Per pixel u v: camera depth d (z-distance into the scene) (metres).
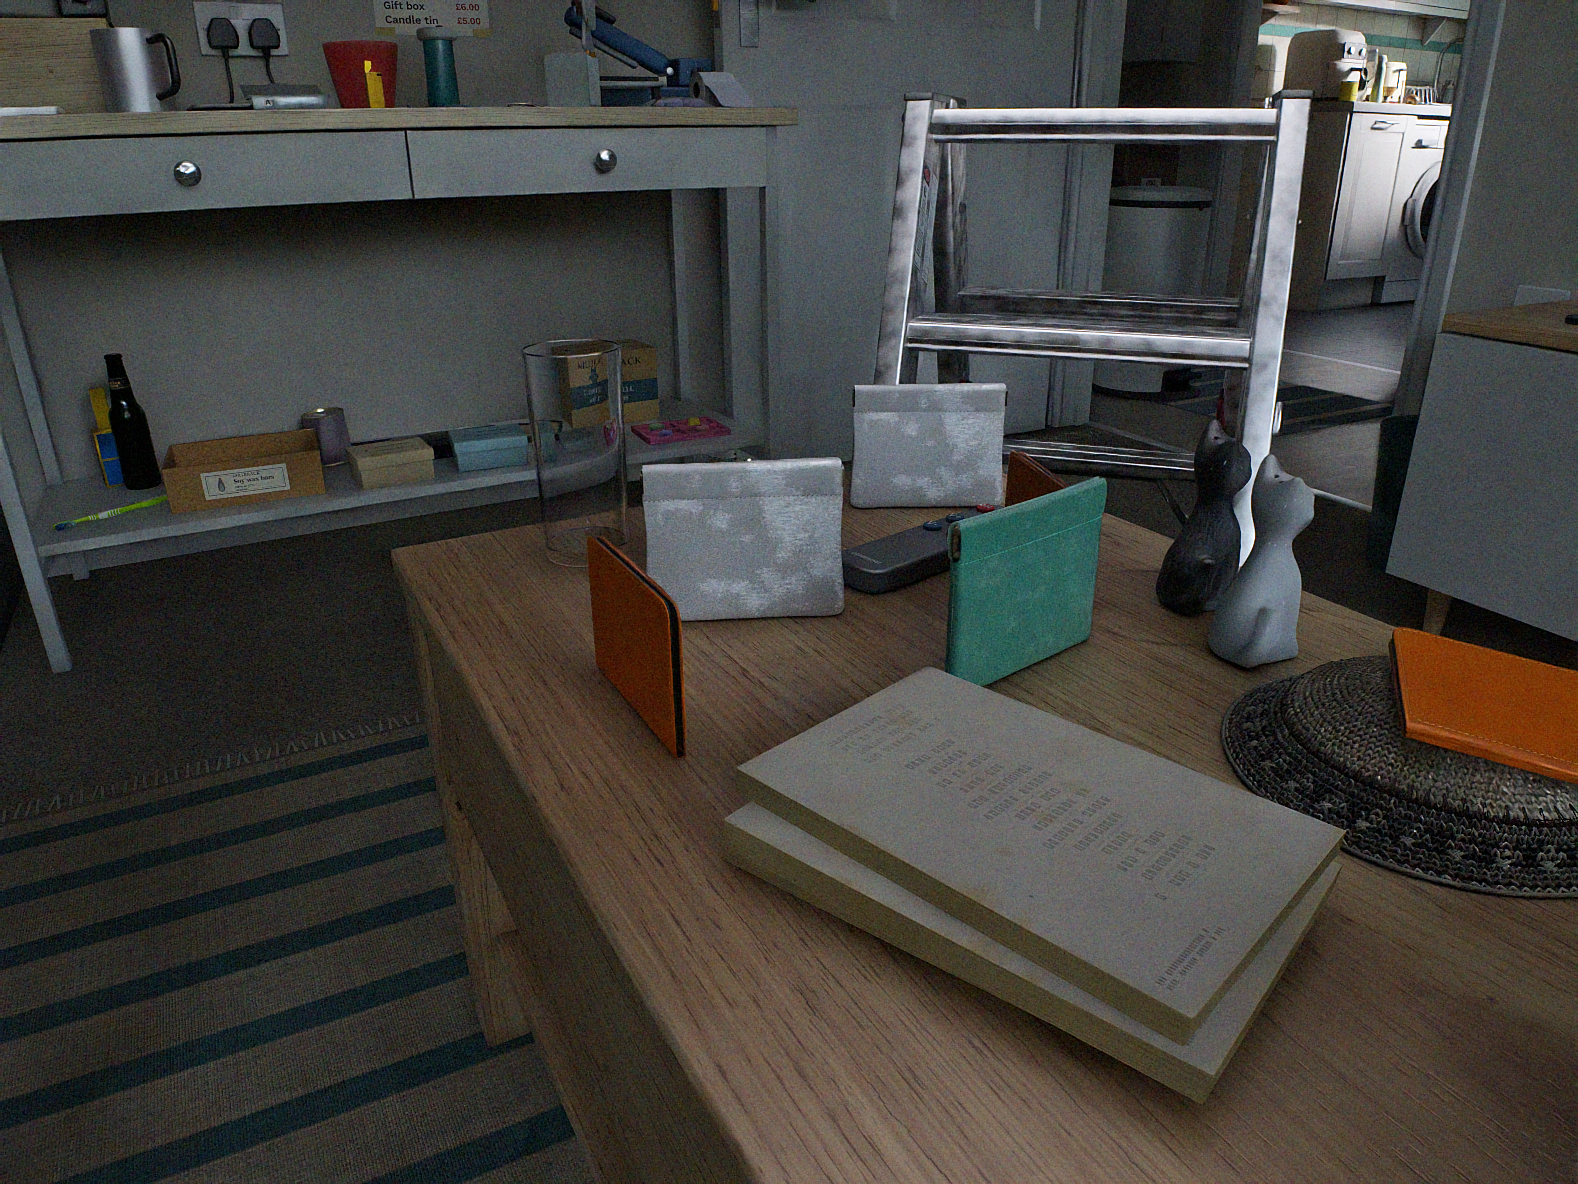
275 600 1.820
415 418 2.177
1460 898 0.401
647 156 1.723
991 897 0.356
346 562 1.985
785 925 0.393
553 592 0.688
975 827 0.393
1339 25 5.051
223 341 1.955
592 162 1.684
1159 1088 0.322
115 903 1.078
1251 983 0.332
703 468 0.612
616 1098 0.488
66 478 1.904
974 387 0.808
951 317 1.213
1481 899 0.400
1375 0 4.688
